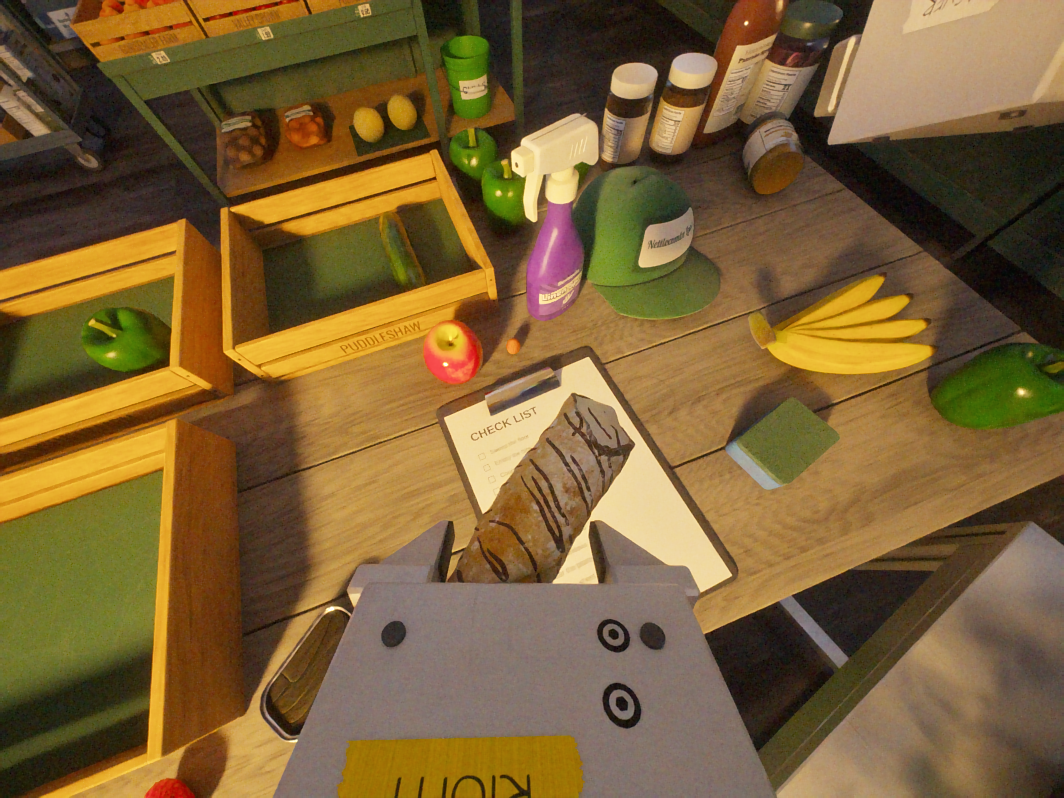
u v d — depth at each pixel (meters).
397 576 0.120
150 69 1.249
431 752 0.069
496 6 2.630
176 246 0.524
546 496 0.138
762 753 0.358
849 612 0.953
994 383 0.343
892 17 0.142
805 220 0.545
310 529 0.392
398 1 1.303
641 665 0.083
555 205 0.356
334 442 0.434
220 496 0.388
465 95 1.723
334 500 0.404
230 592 0.357
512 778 0.066
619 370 0.454
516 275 0.531
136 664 0.338
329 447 0.432
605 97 2.048
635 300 0.481
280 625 0.355
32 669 0.341
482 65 1.643
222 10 1.194
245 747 0.316
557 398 0.438
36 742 0.317
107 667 0.338
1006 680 0.335
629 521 0.373
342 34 1.337
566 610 0.095
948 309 0.465
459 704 0.076
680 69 0.509
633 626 0.091
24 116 1.760
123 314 0.410
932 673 0.340
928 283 0.484
